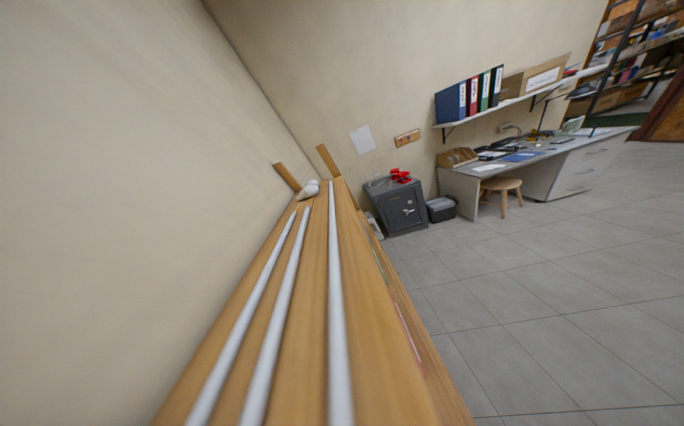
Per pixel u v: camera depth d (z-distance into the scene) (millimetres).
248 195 430
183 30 557
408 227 1704
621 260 935
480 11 1022
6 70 165
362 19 1011
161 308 182
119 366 141
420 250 1540
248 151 551
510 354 786
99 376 131
